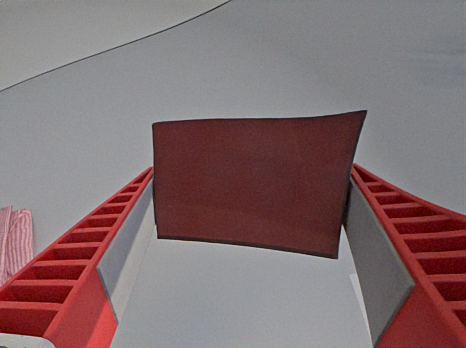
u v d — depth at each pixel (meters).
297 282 0.266
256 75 0.324
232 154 0.102
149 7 0.354
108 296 0.095
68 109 0.382
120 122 0.354
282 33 0.328
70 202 0.342
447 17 0.281
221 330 0.276
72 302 0.078
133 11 0.355
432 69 0.273
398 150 0.264
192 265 0.294
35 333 0.089
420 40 0.283
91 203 0.335
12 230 0.326
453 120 0.258
